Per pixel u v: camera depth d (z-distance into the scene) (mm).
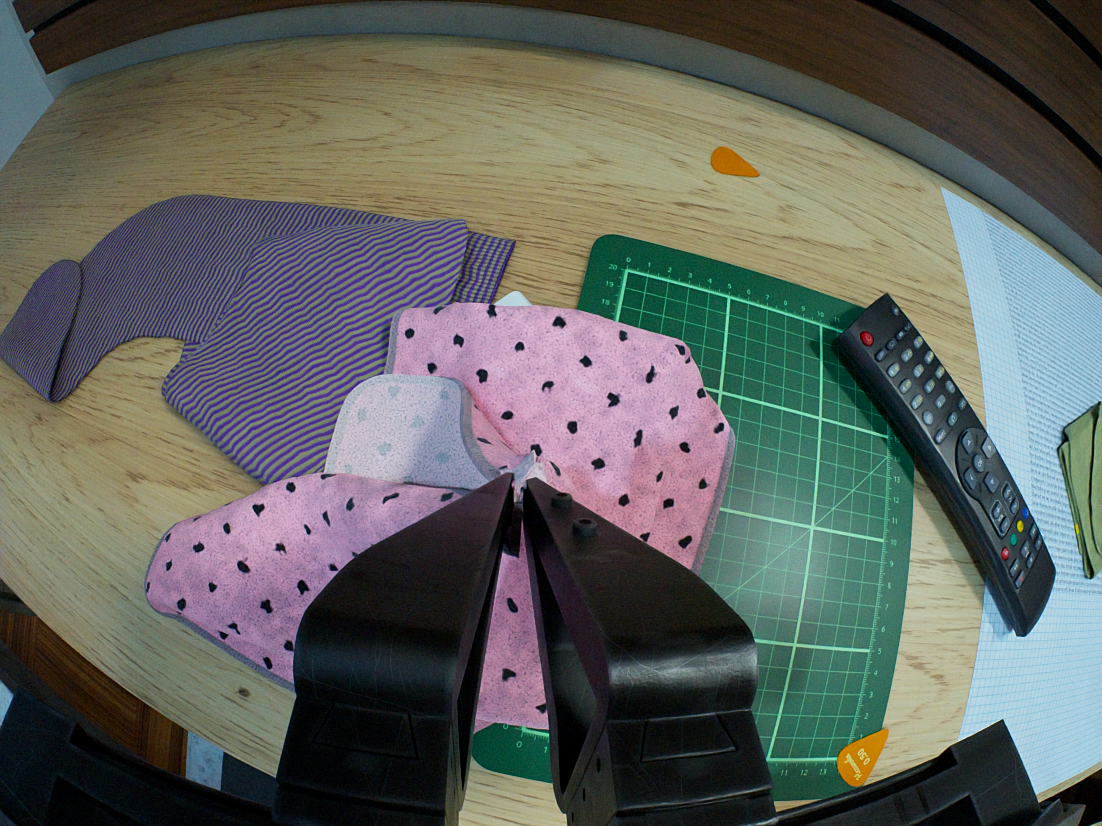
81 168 278
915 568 201
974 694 176
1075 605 189
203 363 205
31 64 331
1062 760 149
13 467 194
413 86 293
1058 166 214
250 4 272
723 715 57
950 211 286
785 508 207
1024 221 295
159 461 204
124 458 203
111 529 190
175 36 312
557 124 282
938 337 246
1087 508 205
